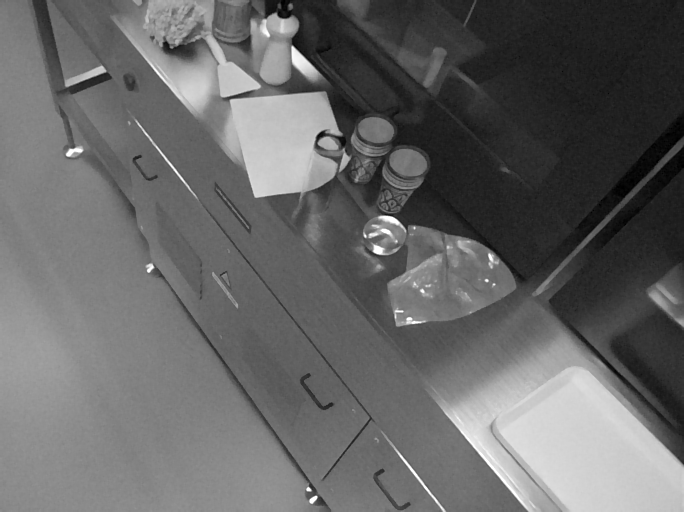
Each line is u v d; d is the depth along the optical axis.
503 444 0.933
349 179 1.163
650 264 0.843
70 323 2.186
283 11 1.131
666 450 0.917
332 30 1.161
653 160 1.772
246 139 1.196
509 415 0.944
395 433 1.143
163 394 2.077
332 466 1.534
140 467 1.965
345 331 1.115
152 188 1.682
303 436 1.609
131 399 2.066
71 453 1.979
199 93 1.251
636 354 0.933
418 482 1.161
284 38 1.164
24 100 2.655
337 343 1.168
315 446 1.566
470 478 0.992
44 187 2.450
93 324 2.186
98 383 2.088
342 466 1.469
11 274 2.268
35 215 2.389
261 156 1.177
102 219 2.389
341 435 1.378
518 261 1.045
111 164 2.088
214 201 1.347
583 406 0.969
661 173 0.801
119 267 2.295
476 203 1.062
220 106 1.237
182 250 1.701
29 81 2.706
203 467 1.971
